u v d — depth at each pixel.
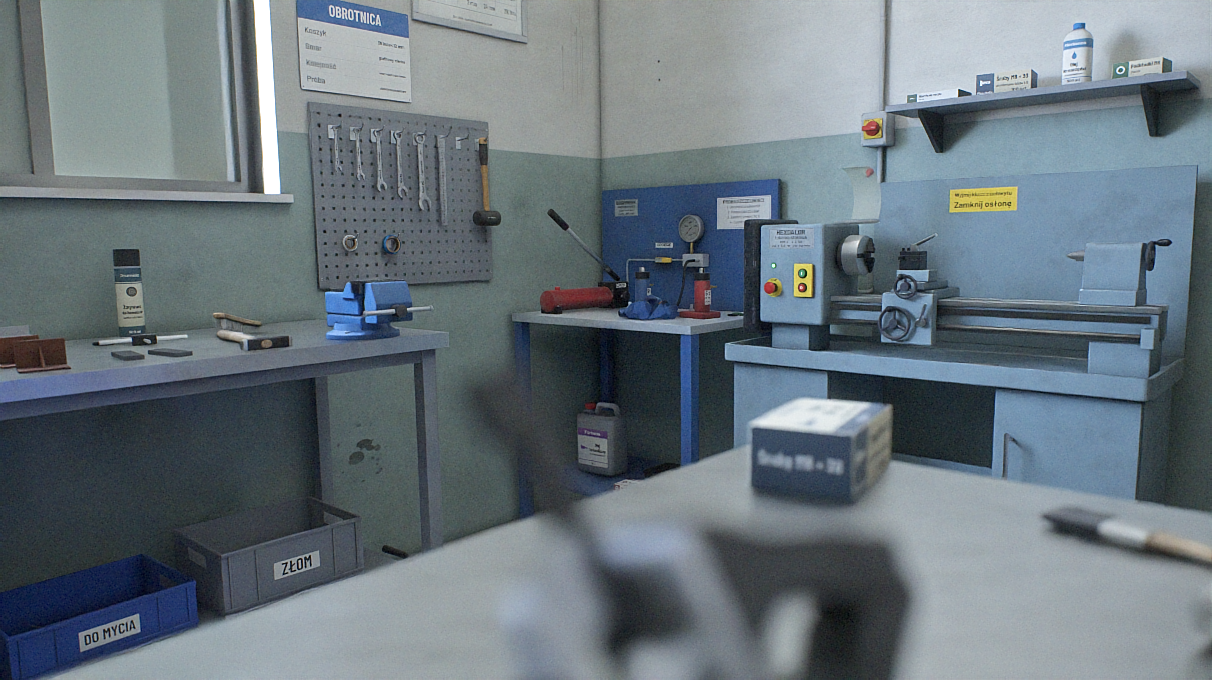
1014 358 2.503
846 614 0.211
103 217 2.318
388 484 3.064
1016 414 2.201
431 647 0.511
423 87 3.055
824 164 3.041
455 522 3.304
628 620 0.172
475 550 0.672
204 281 2.532
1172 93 2.322
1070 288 2.459
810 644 0.216
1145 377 2.097
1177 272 2.277
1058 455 2.142
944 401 2.835
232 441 2.630
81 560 2.338
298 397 2.782
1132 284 2.118
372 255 2.930
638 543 0.176
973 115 2.683
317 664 0.492
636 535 0.185
